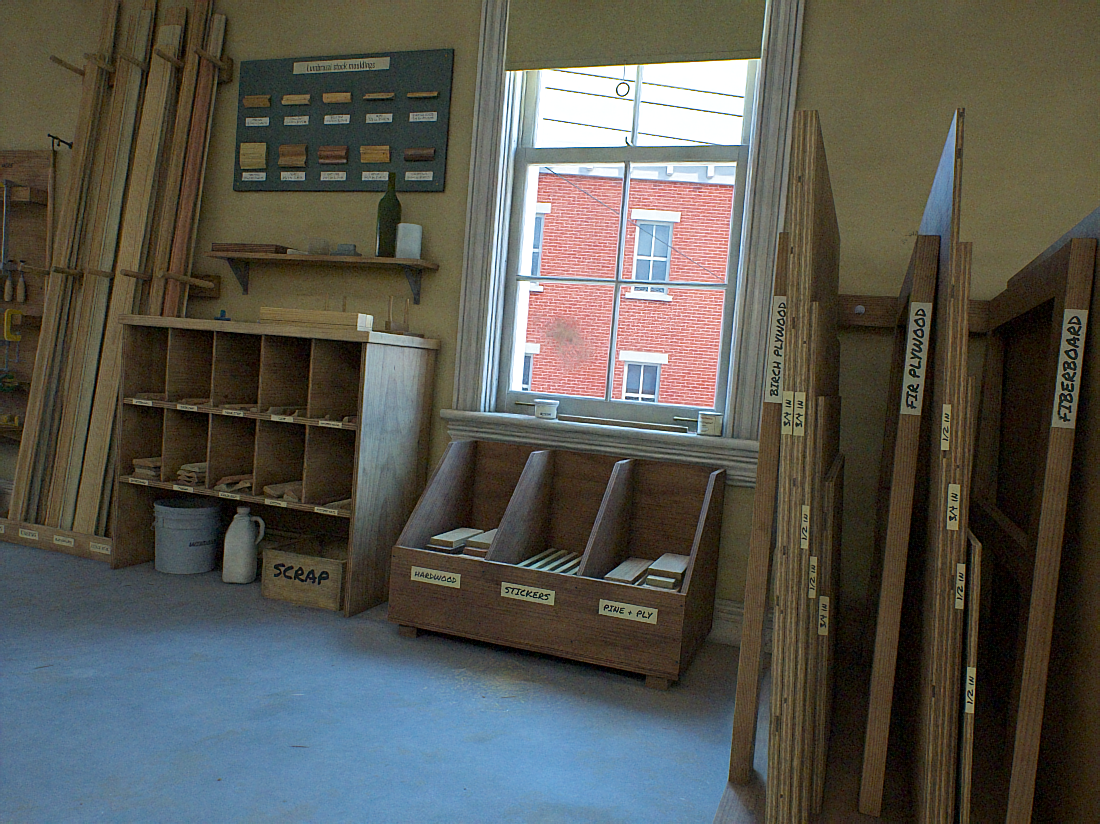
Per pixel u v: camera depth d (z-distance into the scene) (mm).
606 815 1605
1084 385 1464
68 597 2652
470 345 3002
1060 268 1497
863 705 2119
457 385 3020
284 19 3269
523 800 1635
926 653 1412
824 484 1539
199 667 2170
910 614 1890
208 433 2853
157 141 3340
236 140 3344
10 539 3259
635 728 2011
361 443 2645
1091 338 1432
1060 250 1513
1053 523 1453
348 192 3188
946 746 1324
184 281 3229
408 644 2472
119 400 2975
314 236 3245
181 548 3011
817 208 1453
